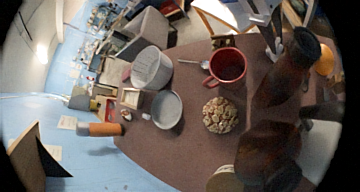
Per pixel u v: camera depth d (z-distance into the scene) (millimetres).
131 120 465
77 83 3665
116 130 471
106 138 645
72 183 141
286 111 141
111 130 449
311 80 92
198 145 268
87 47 3678
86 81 4041
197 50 328
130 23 1422
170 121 334
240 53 161
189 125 299
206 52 306
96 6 1463
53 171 115
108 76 3573
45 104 865
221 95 258
